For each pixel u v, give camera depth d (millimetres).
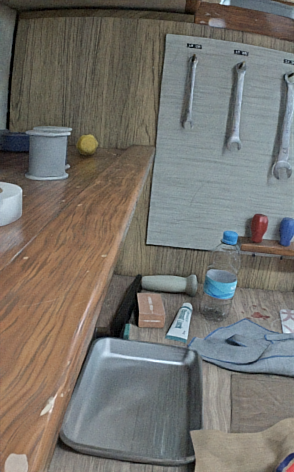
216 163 738
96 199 304
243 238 771
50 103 726
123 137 742
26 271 170
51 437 89
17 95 723
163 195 767
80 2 626
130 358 559
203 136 722
